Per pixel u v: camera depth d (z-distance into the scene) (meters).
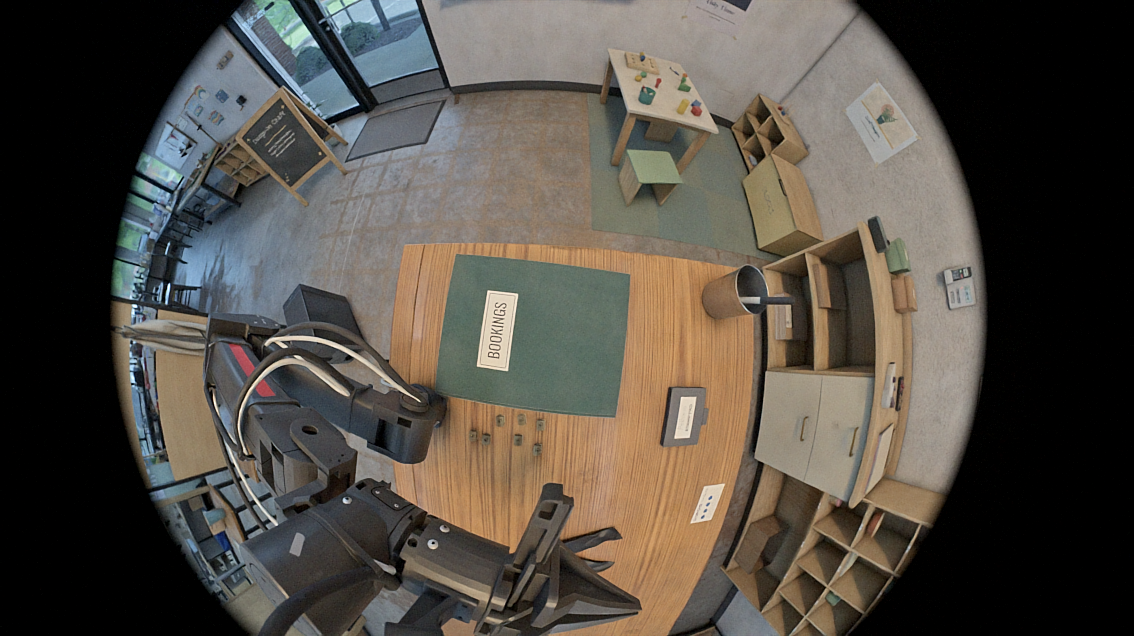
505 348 0.339
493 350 0.338
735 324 0.370
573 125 1.470
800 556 0.489
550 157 1.424
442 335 0.340
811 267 0.860
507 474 0.336
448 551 0.087
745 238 1.378
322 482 0.087
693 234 1.367
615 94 1.509
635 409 0.351
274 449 0.082
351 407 0.204
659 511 0.326
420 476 0.330
